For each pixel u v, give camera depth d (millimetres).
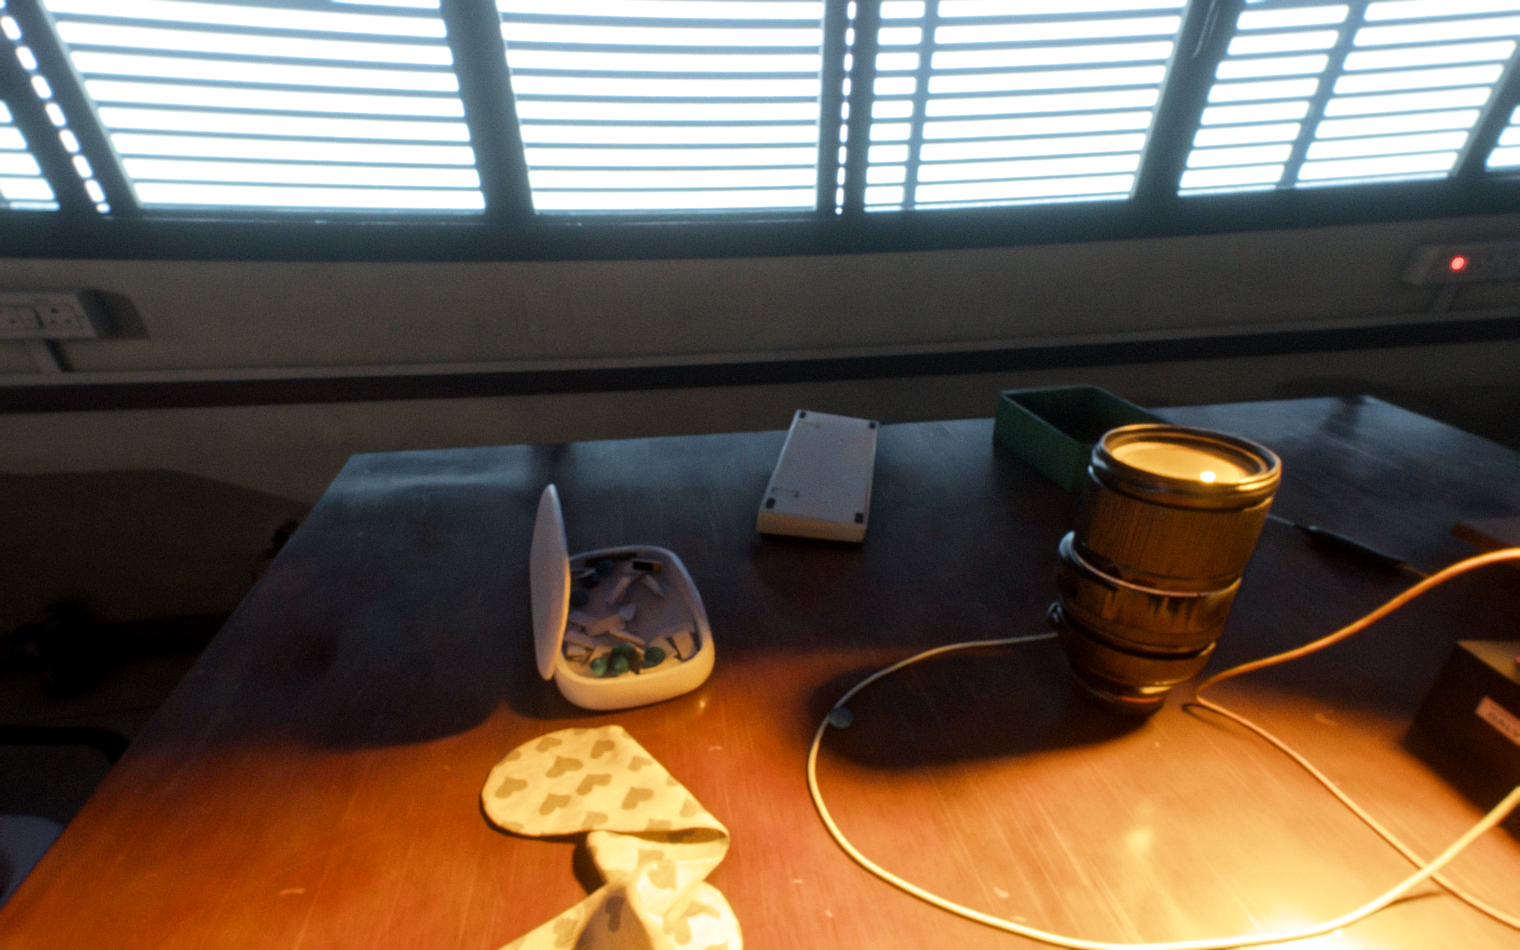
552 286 1633
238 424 1699
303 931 458
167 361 1618
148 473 1729
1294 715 599
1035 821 512
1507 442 2189
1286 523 836
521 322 1662
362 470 963
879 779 537
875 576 750
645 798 513
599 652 619
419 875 483
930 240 1687
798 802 521
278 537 1720
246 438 1716
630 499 892
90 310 1522
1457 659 558
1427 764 565
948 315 1787
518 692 613
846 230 1651
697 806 508
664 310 1689
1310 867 493
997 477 940
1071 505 878
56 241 1489
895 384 1859
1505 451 1003
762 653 649
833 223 1640
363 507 880
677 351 1741
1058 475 918
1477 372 2063
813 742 565
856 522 792
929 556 782
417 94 2434
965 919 457
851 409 1877
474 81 1490
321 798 533
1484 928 468
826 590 729
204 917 469
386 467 970
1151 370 1936
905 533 822
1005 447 1019
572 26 2426
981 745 564
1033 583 741
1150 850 497
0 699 1829
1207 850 499
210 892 481
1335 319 1914
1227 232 1776
